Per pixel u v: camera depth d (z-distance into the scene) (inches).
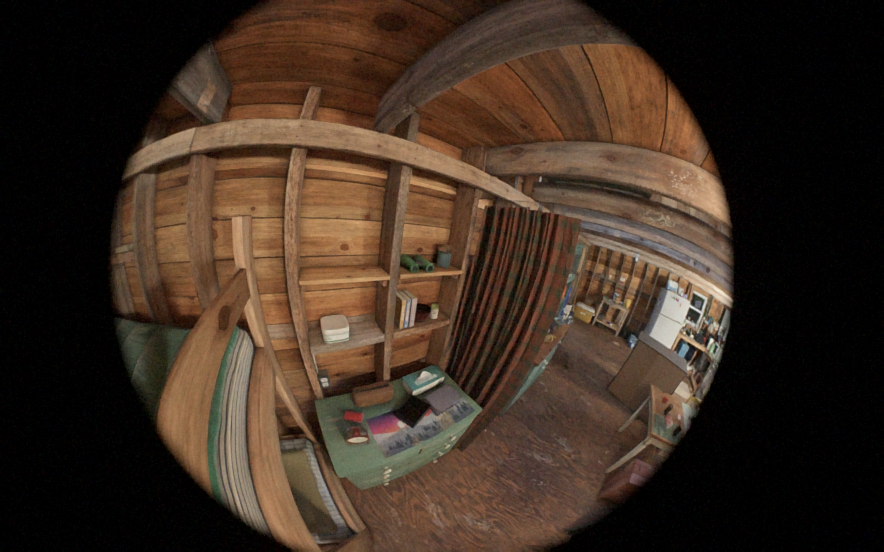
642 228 30.19
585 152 16.68
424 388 35.76
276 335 26.62
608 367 74.11
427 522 15.38
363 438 21.33
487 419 33.20
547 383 72.51
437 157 25.53
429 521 15.75
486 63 6.29
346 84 14.73
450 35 6.56
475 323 36.44
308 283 22.42
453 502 22.57
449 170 27.45
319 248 27.55
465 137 29.46
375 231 32.12
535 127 19.09
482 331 34.85
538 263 25.66
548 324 24.44
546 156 22.34
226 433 4.49
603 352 91.27
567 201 37.57
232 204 17.16
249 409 9.04
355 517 12.30
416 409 29.81
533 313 25.96
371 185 28.98
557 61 5.90
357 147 19.17
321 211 25.91
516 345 29.03
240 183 16.95
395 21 5.35
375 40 7.67
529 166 25.34
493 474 31.48
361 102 19.67
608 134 11.57
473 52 5.70
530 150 24.50
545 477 24.41
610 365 75.43
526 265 27.57
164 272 9.94
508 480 27.87
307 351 25.25
